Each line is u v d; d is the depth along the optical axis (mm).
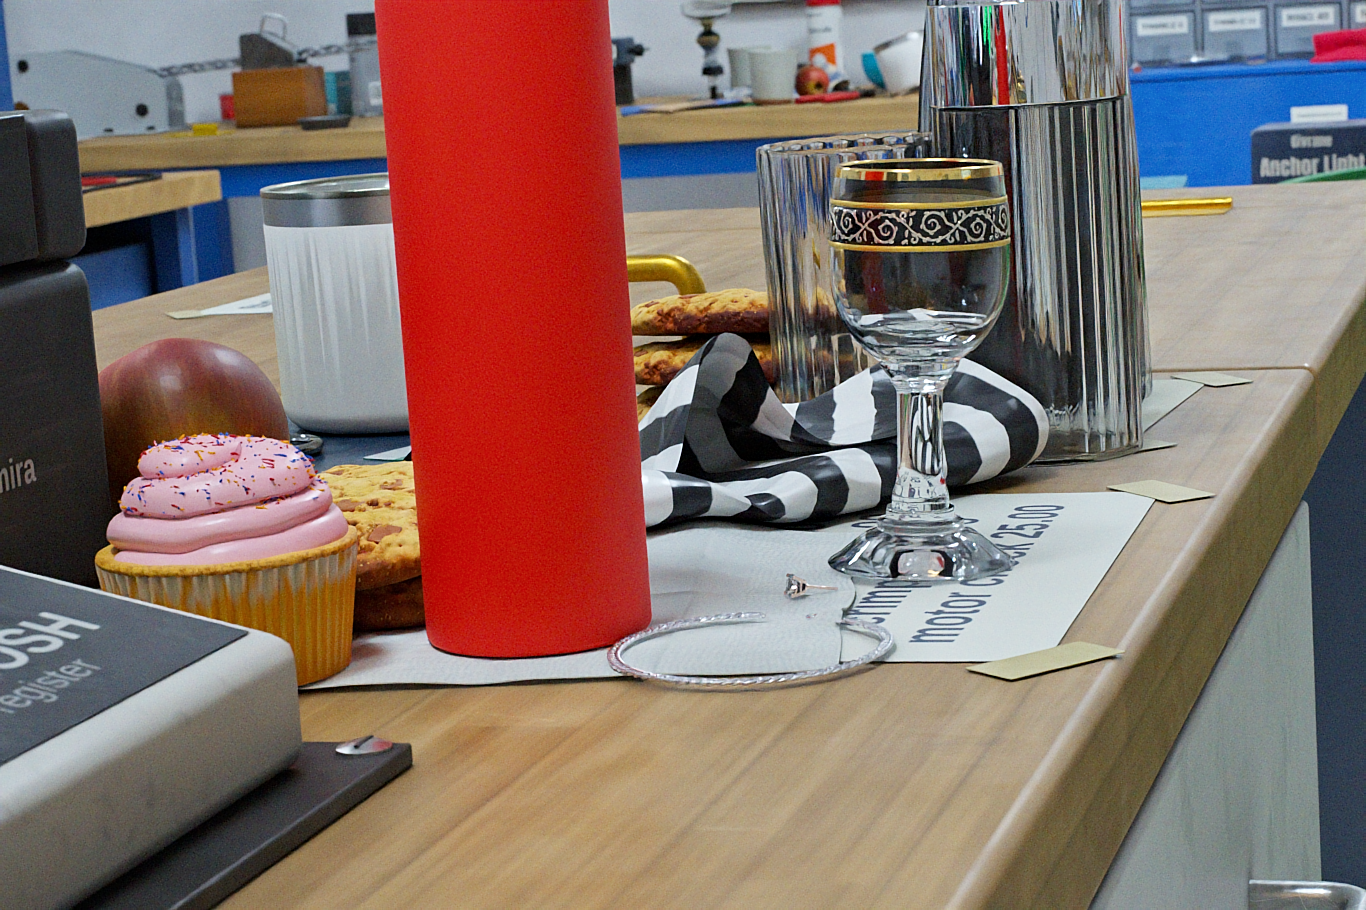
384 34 698
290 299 1091
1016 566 781
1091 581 756
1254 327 1228
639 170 5122
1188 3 5301
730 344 893
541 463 699
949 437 885
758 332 1049
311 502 697
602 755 621
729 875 532
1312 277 1392
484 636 708
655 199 5868
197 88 6114
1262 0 5246
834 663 683
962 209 751
